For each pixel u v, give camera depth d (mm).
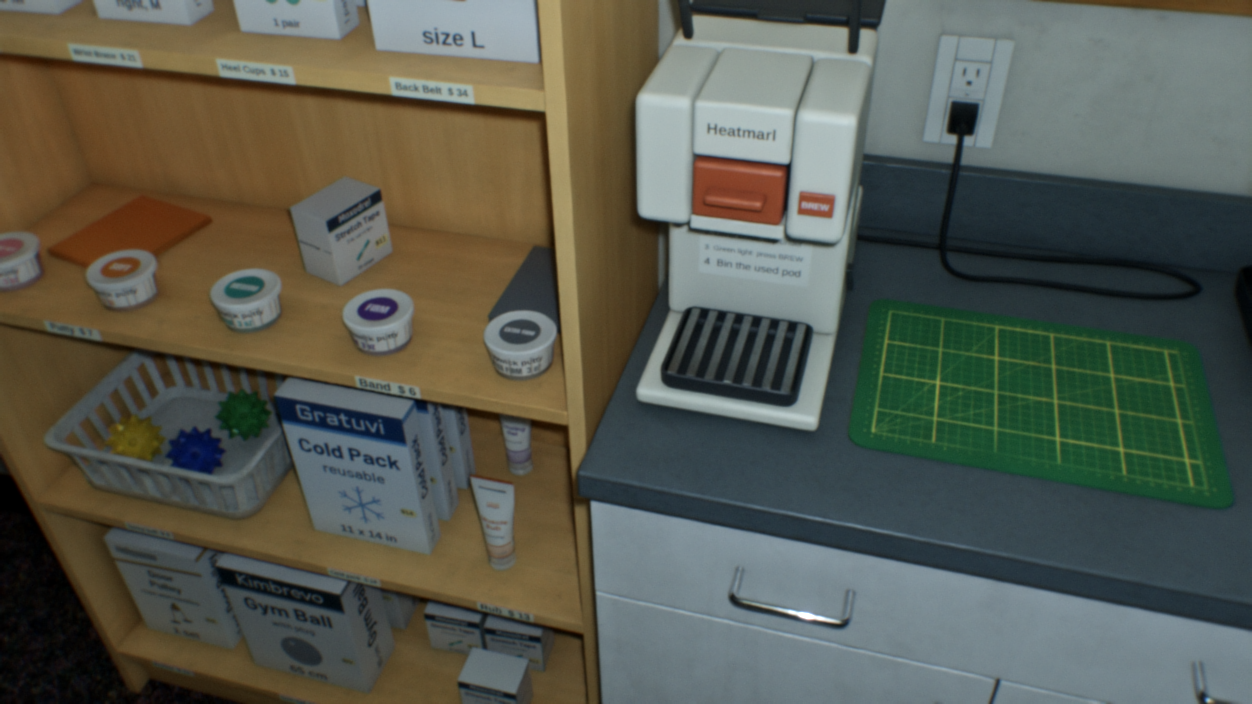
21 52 959
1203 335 977
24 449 1409
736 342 918
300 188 1351
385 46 902
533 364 1072
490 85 843
